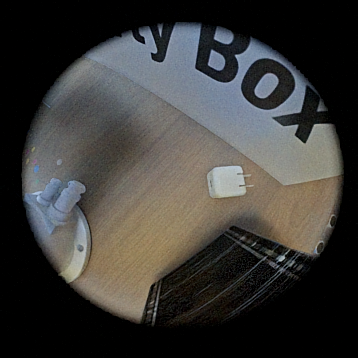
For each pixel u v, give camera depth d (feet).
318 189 0.578
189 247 0.511
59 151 0.559
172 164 0.569
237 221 0.537
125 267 0.486
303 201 0.564
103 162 0.558
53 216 0.388
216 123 0.533
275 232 0.534
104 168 0.554
